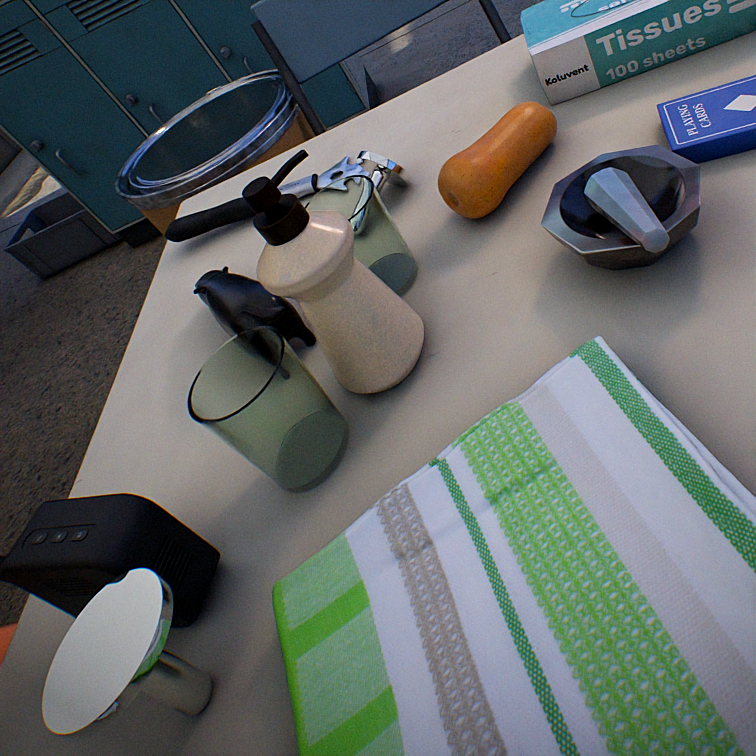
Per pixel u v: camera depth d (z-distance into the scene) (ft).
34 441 6.185
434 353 1.478
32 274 9.279
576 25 1.985
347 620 1.071
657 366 1.217
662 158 1.442
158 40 7.015
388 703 0.971
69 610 1.276
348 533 1.142
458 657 0.958
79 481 1.698
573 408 1.144
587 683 0.874
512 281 1.544
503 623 0.968
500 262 1.613
